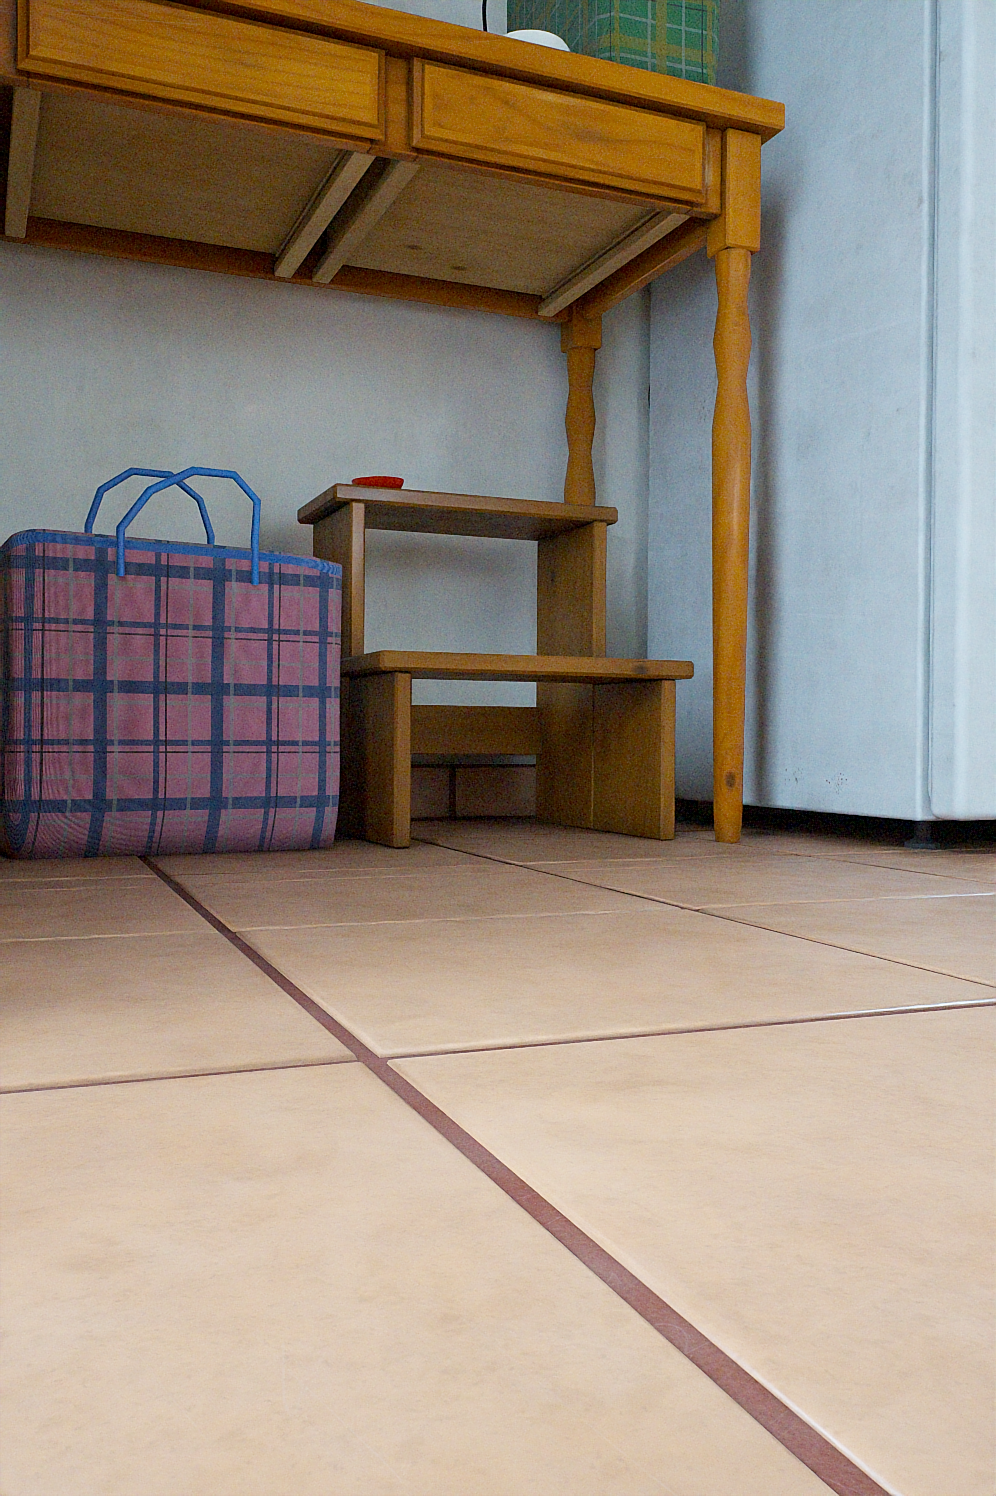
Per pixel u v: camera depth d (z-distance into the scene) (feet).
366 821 4.926
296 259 5.414
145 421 5.640
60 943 2.462
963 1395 0.791
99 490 4.670
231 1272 0.961
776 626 5.401
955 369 4.421
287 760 4.471
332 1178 1.167
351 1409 0.767
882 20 4.782
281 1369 0.815
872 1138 1.300
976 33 4.382
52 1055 1.603
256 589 4.405
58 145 4.530
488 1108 1.394
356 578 5.163
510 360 6.316
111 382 5.582
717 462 4.951
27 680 4.064
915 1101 1.434
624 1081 1.508
